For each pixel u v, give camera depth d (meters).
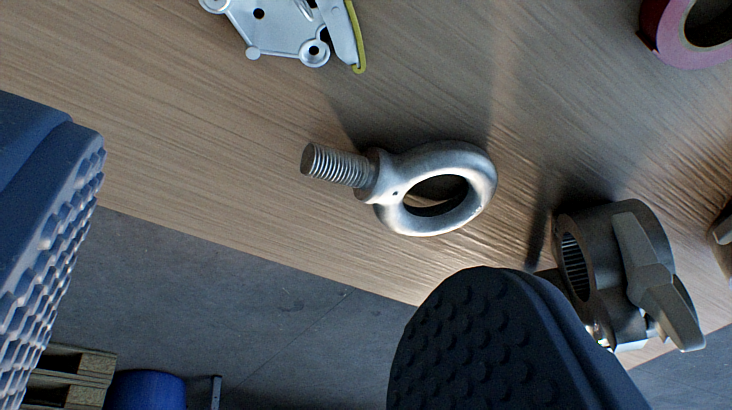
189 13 0.233
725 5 0.260
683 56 0.259
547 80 0.285
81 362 2.093
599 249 0.312
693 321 0.257
